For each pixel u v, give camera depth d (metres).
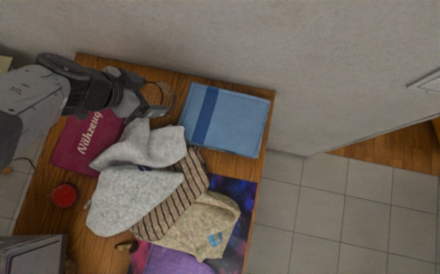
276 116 0.925
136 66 0.719
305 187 1.530
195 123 0.623
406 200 1.512
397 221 1.488
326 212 1.499
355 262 1.442
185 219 0.589
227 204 0.585
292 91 0.687
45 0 0.513
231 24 0.463
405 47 0.425
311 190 1.526
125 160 0.602
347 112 0.749
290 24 0.429
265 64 0.577
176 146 0.607
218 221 0.568
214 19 0.459
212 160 0.663
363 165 1.556
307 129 1.001
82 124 0.619
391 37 0.409
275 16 0.418
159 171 0.615
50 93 0.266
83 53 0.734
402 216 1.493
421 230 1.477
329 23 0.408
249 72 0.632
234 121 0.627
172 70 0.719
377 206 1.505
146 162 0.586
